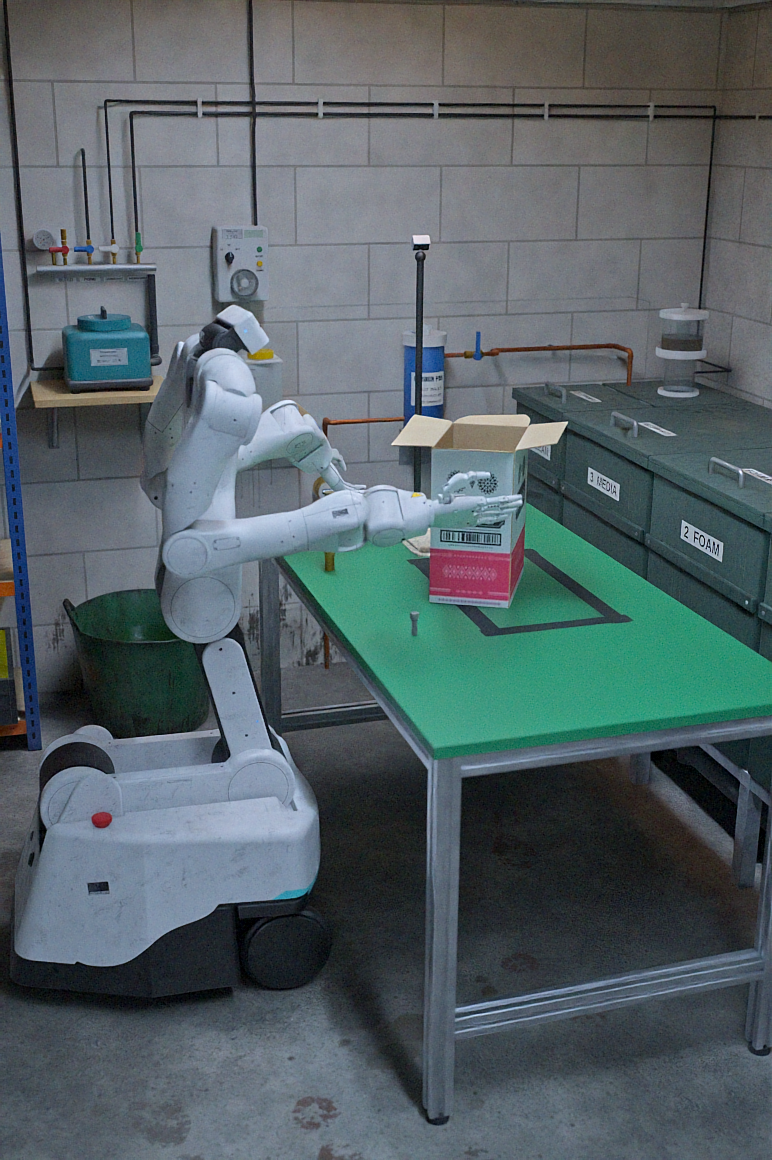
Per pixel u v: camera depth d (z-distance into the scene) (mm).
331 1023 2737
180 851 2686
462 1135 2438
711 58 4270
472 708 2352
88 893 2704
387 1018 2753
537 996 2472
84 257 3933
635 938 3028
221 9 3832
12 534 3696
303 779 3038
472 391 4389
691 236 4435
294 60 3928
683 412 3960
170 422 2851
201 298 4061
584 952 2976
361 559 3142
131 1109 2496
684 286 4482
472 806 3605
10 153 3795
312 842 2781
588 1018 2758
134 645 3816
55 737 3988
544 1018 2458
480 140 4148
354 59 3973
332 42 3941
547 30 4102
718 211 4401
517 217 4254
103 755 2868
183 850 2686
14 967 2769
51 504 4125
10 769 3791
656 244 4410
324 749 3924
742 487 3146
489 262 4273
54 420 3884
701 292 4489
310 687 4350
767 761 3044
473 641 2654
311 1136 2433
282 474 4298
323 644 4517
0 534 4110
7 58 3706
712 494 3157
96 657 3877
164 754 2946
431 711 2339
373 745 3951
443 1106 2457
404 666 2530
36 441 4055
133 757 2931
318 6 3901
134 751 2927
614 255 4382
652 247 4409
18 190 3814
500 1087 2560
